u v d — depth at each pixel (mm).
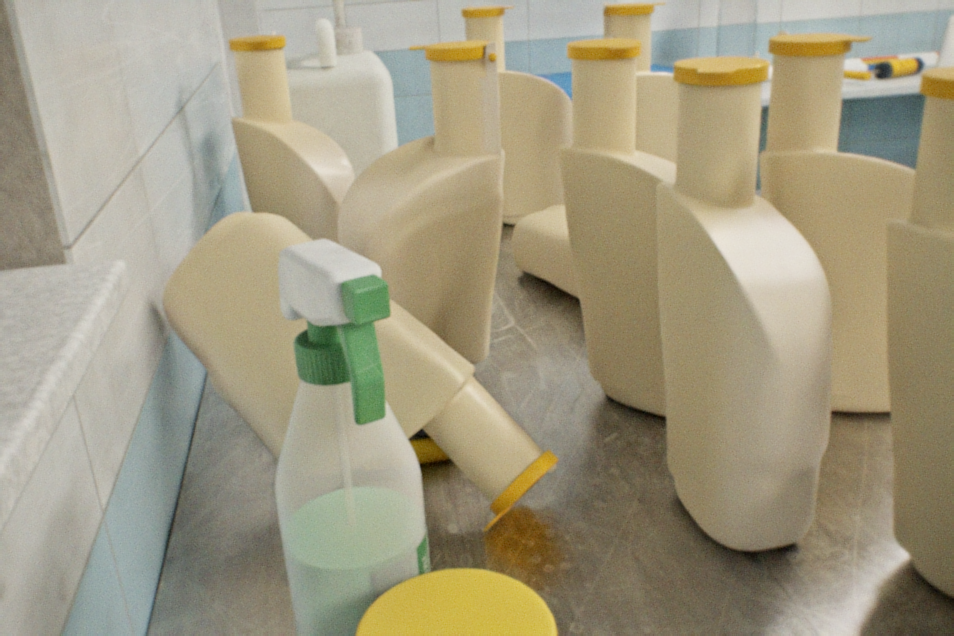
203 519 598
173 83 818
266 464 658
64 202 443
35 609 345
